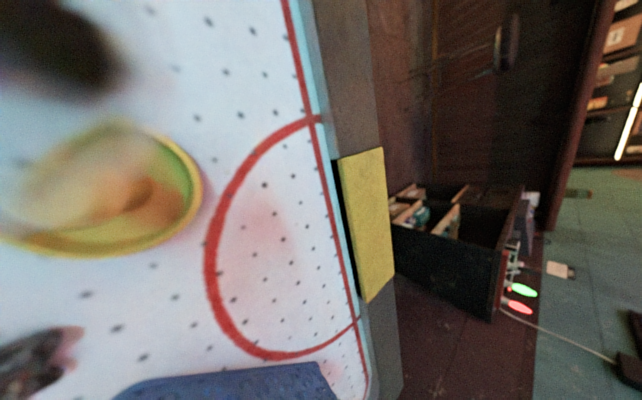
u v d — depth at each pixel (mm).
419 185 1878
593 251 1099
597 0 917
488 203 1130
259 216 168
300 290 213
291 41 165
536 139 1372
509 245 756
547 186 1405
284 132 173
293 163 183
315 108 191
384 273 290
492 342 788
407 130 1792
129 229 109
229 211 151
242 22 138
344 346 288
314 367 236
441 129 1880
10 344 89
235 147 147
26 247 80
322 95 183
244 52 142
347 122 196
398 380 412
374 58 1332
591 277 953
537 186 1450
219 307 156
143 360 127
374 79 1365
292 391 184
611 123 2058
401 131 1721
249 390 162
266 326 189
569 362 675
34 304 95
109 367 117
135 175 97
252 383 171
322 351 254
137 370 126
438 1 1550
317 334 243
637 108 1801
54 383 96
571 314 818
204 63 127
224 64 134
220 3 128
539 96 1285
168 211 119
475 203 1170
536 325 809
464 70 1568
